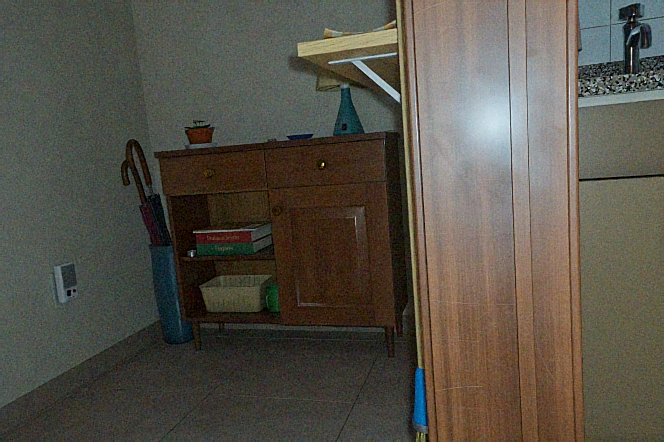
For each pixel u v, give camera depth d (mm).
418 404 773
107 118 2034
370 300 1800
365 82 1171
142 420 1555
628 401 999
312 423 1451
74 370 1820
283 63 2057
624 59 1231
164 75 2212
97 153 1975
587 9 1299
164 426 1508
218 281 2211
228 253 1984
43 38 1764
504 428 601
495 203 564
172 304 2133
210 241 2000
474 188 567
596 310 988
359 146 1717
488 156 558
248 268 2228
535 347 576
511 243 566
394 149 1888
